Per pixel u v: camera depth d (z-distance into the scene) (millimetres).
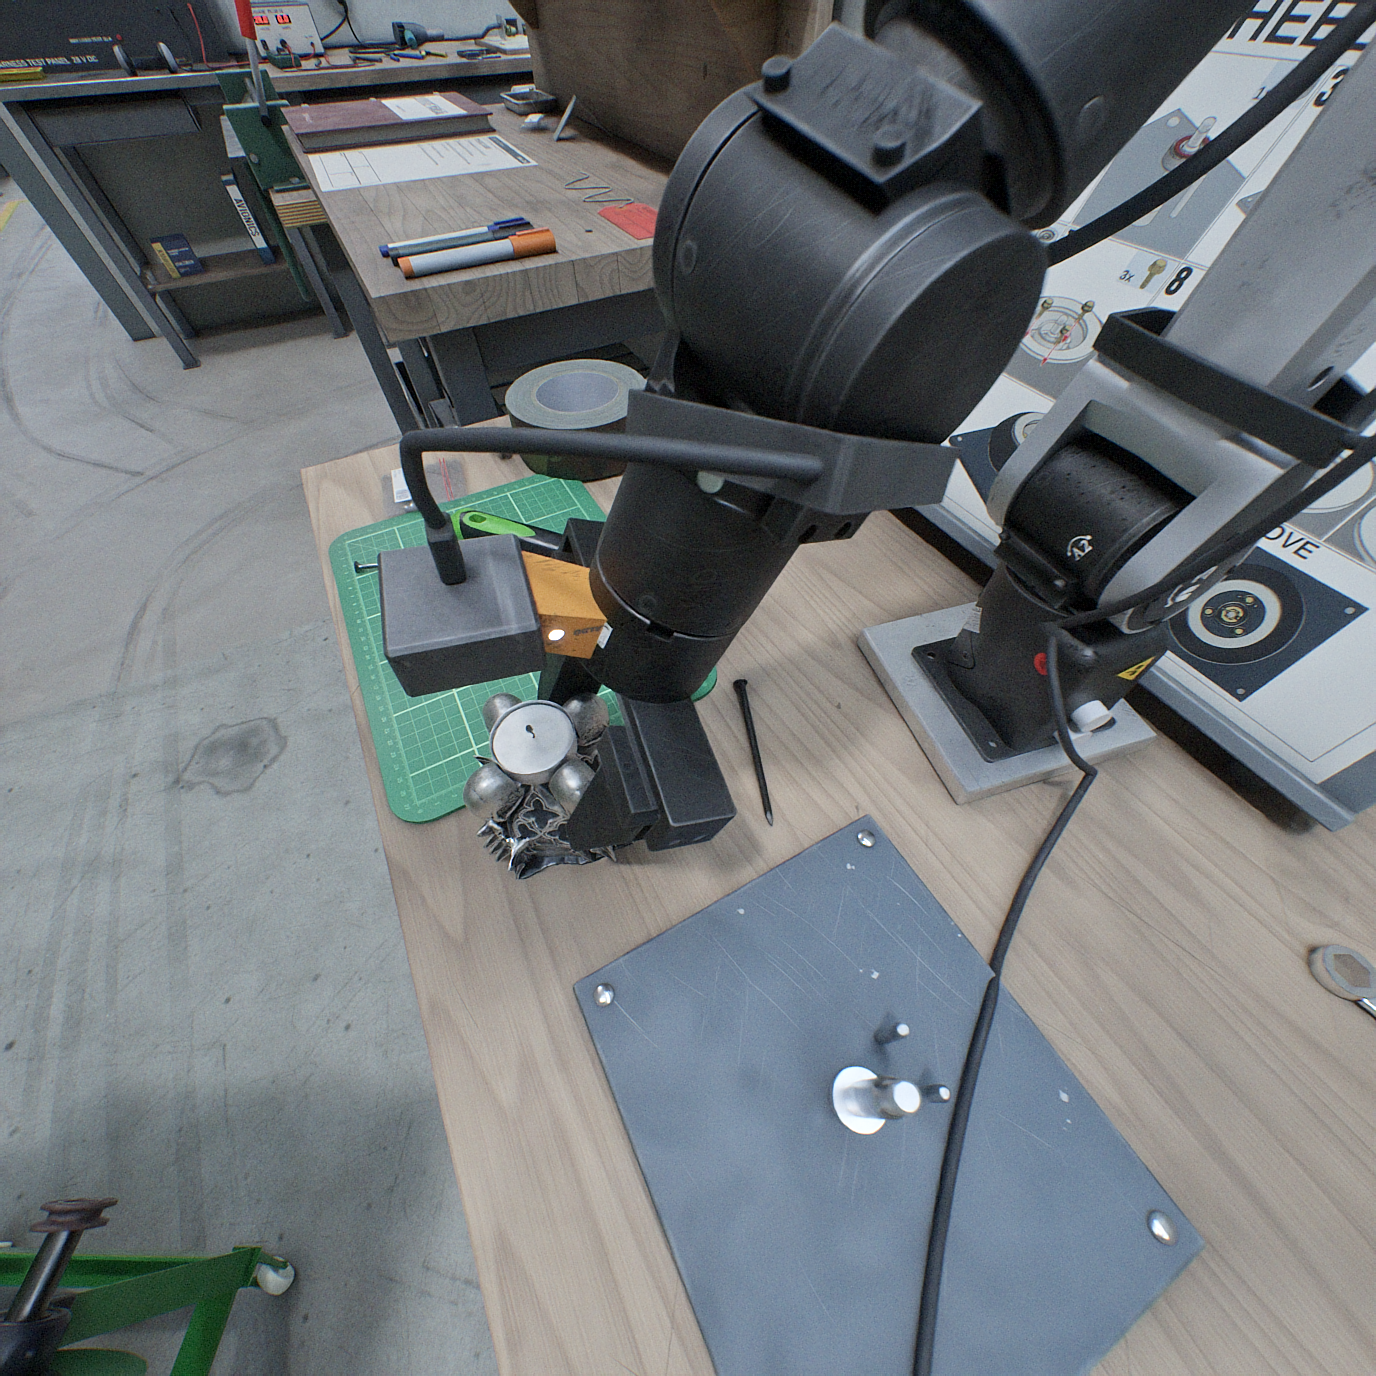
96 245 2516
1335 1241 221
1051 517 265
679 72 701
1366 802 293
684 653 186
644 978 270
